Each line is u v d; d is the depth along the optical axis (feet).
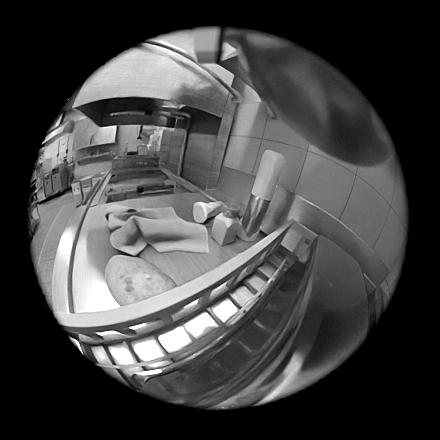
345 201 0.750
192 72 0.672
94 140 3.328
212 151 1.707
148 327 0.271
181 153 2.278
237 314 0.435
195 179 2.184
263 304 0.411
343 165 0.676
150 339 0.258
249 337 0.208
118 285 0.267
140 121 1.891
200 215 1.112
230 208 0.806
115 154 5.620
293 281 0.355
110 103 0.964
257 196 0.879
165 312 0.216
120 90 0.376
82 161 3.721
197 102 1.050
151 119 2.046
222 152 1.787
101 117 0.984
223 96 1.160
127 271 0.313
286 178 1.257
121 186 2.284
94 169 4.857
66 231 0.398
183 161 2.440
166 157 3.906
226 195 1.932
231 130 1.680
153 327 0.280
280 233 0.634
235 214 0.829
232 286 0.559
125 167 2.718
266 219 1.468
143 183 2.691
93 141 3.307
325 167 0.858
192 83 0.810
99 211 0.847
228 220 0.841
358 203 0.615
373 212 0.447
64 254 0.269
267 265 0.831
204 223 1.157
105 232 0.675
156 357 0.187
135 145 6.372
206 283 0.294
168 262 0.674
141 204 1.185
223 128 1.530
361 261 0.554
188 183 2.154
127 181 2.467
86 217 0.696
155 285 0.333
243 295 0.584
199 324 0.398
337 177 0.774
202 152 1.893
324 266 0.261
